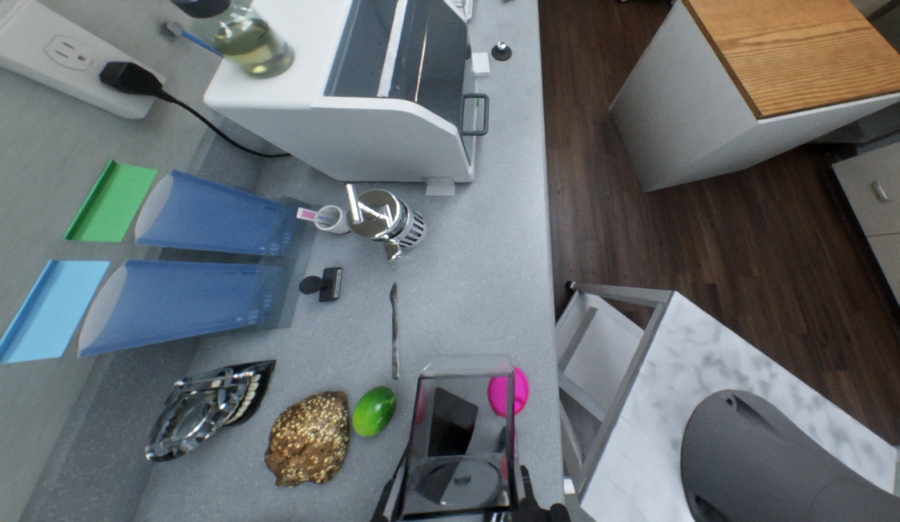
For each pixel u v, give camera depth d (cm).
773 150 132.8
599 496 40.2
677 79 114.0
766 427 39.5
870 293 146.1
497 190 54.8
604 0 216.1
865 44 100.8
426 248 49.5
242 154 48.2
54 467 28.6
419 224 45.6
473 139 53.0
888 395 128.4
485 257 49.8
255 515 35.4
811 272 147.6
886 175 138.3
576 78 183.7
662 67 121.1
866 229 145.8
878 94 93.9
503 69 66.6
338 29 33.4
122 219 27.9
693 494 40.2
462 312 46.2
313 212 43.1
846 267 150.4
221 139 44.6
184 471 36.3
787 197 163.7
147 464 35.6
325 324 43.8
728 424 40.8
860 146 167.4
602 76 186.4
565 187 153.4
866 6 165.1
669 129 124.8
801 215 160.0
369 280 46.7
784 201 162.5
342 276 46.6
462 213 52.5
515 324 46.2
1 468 26.2
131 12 35.1
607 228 146.7
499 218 52.7
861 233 153.0
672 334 49.2
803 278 145.9
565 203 149.9
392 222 36.4
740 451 37.4
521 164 57.5
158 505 35.0
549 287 48.9
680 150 120.7
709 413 43.4
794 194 164.9
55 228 29.3
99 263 26.3
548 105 173.4
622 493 40.5
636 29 206.9
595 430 113.7
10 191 26.6
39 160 28.2
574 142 164.9
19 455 27.2
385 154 40.8
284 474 34.6
